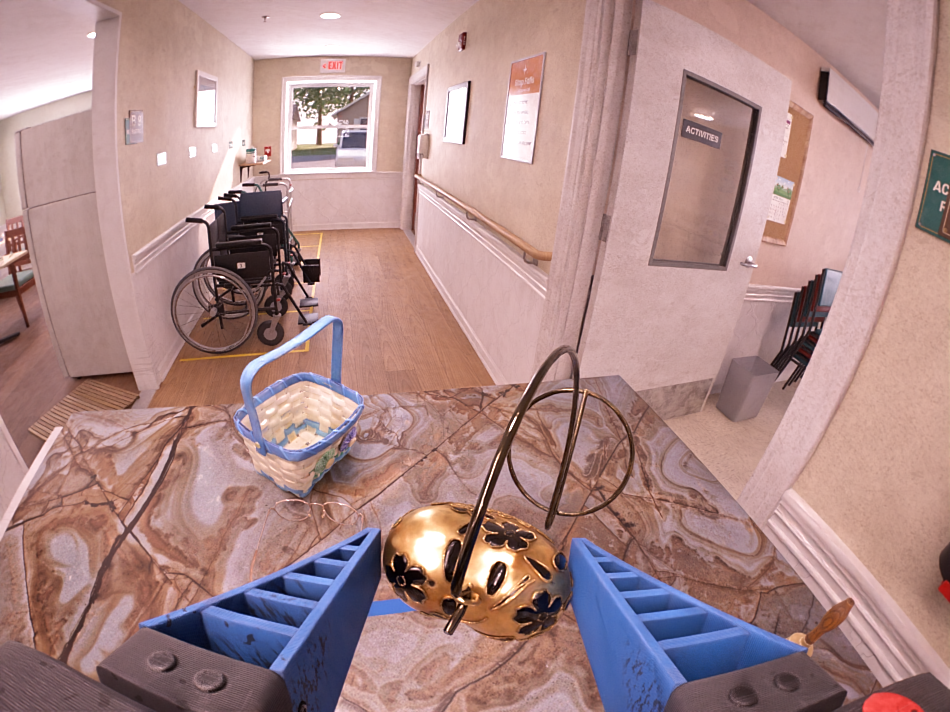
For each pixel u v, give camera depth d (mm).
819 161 1994
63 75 2220
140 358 1981
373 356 2701
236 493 582
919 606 410
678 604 72
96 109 1253
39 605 304
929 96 337
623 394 949
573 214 1580
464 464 709
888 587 490
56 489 478
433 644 430
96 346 1983
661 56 1260
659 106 1372
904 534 481
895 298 517
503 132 2146
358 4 2385
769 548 566
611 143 1455
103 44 1092
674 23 1193
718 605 481
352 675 380
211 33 2374
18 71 1559
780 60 1564
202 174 2872
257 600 63
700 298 1963
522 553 99
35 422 1586
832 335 656
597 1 1163
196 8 1842
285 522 554
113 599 367
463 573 80
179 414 716
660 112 1387
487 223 2292
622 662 63
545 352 1910
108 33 1073
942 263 410
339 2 2299
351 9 2499
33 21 990
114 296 1759
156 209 2051
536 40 1665
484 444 759
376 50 4169
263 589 68
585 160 1466
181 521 511
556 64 1542
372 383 2435
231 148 3672
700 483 704
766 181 1732
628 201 1550
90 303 1852
